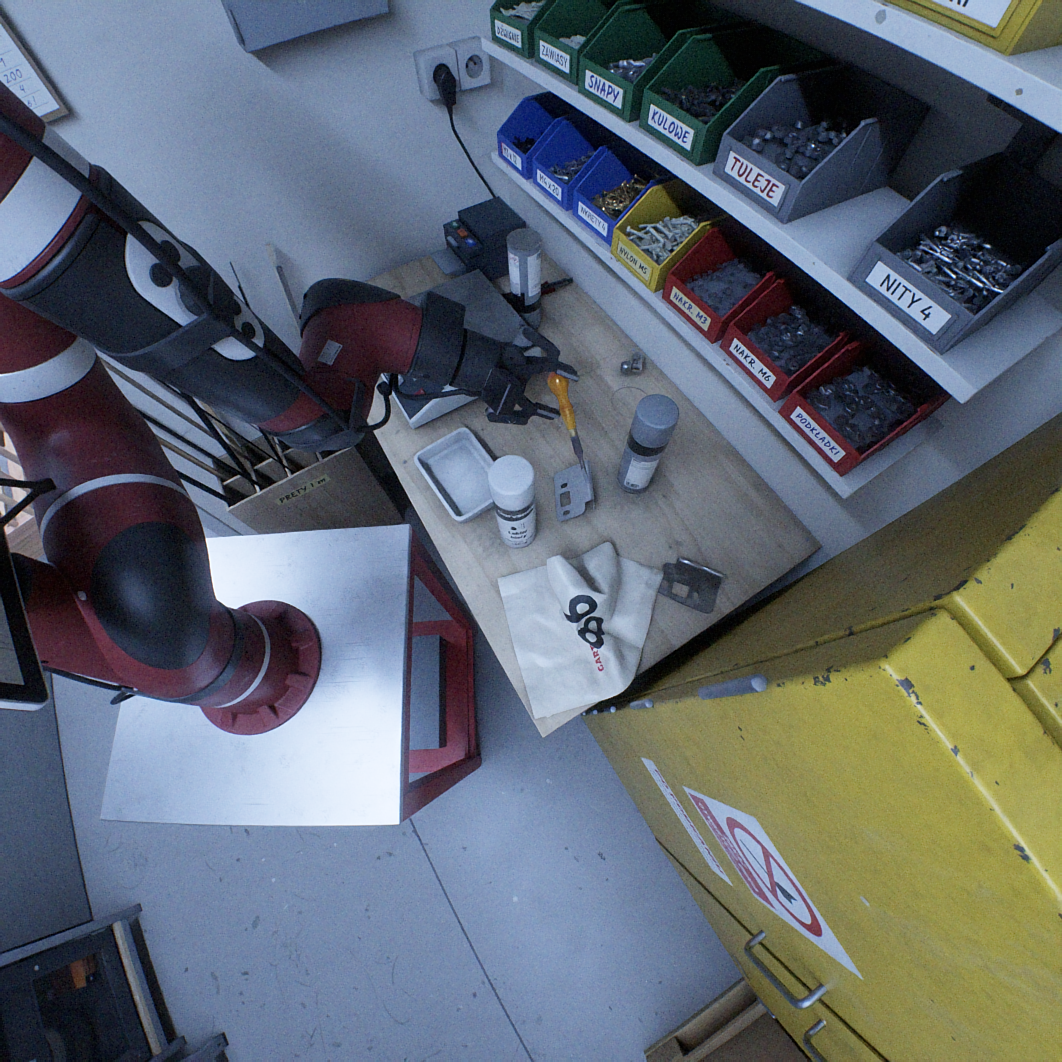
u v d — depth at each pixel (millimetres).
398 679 660
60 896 1141
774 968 578
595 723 1095
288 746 623
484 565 762
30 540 1476
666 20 463
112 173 667
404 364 511
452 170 984
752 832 371
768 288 474
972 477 417
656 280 551
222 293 279
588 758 1392
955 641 147
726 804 403
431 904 1236
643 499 806
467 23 761
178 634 392
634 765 844
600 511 798
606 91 455
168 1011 1102
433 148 924
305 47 675
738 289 544
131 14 529
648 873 1257
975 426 458
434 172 967
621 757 969
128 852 1282
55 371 351
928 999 215
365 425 476
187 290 233
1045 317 332
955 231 354
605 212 603
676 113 404
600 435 864
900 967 231
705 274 552
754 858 406
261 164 784
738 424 810
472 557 769
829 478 464
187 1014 1102
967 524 237
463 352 534
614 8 443
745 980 1072
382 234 1022
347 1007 1125
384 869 1275
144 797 593
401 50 749
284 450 1303
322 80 727
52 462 371
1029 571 152
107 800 590
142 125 641
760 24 429
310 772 609
